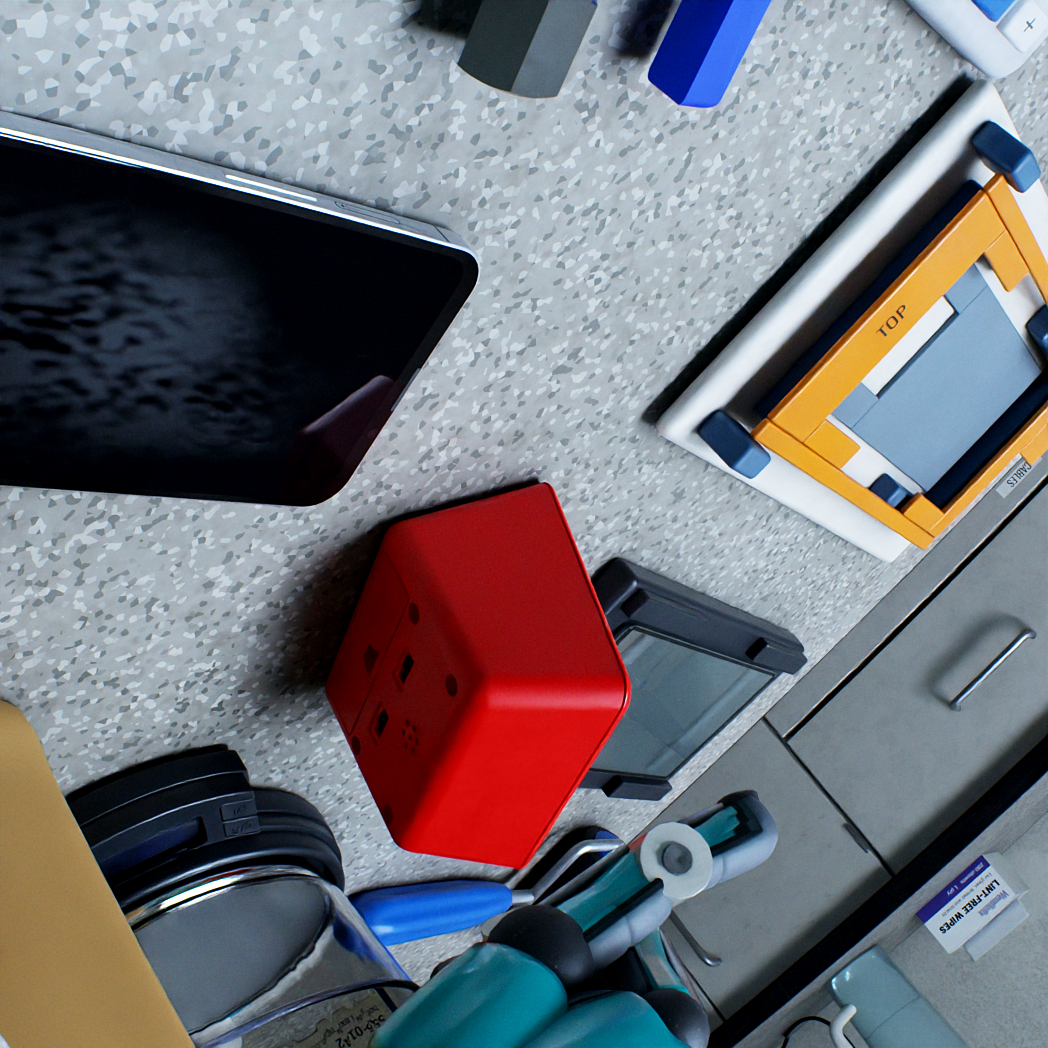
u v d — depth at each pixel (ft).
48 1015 0.761
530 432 1.144
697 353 1.207
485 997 0.522
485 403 1.078
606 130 0.926
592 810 1.925
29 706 1.008
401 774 1.106
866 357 1.229
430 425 1.057
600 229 1.003
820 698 5.601
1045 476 5.285
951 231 1.153
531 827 1.133
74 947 0.832
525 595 1.080
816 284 1.175
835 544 1.733
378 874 1.645
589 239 1.004
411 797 1.095
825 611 1.894
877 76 1.058
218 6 0.677
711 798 5.764
